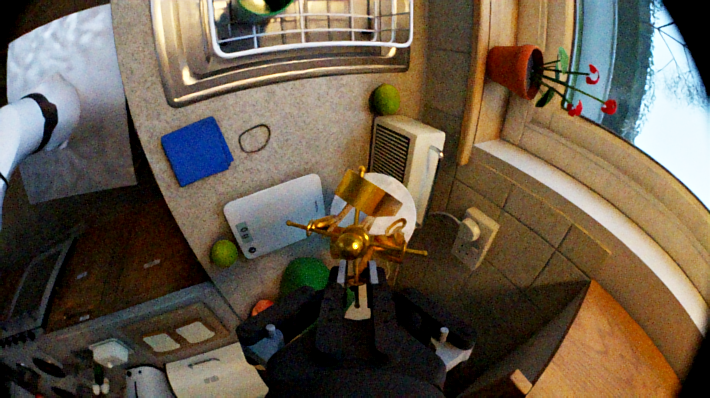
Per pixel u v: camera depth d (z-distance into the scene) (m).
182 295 0.531
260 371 0.691
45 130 0.173
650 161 0.179
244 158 0.423
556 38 0.271
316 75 0.393
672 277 0.110
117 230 0.814
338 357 0.092
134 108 0.266
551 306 0.357
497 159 0.422
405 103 0.526
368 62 0.422
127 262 0.666
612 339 0.163
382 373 0.061
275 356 0.094
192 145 0.349
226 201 0.452
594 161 0.298
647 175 0.188
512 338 0.473
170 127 0.320
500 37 0.325
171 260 0.683
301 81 0.391
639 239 0.195
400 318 0.143
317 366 0.090
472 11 0.307
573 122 0.327
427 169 0.471
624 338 0.152
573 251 0.298
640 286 0.164
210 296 0.564
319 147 0.490
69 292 0.510
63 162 0.294
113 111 0.330
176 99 0.299
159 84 0.271
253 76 0.344
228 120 0.368
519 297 0.440
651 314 0.132
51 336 0.305
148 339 0.492
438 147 0.450
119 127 0.357
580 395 0.129
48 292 0.440
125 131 0.370
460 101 0.444
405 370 0.086
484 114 0.428
